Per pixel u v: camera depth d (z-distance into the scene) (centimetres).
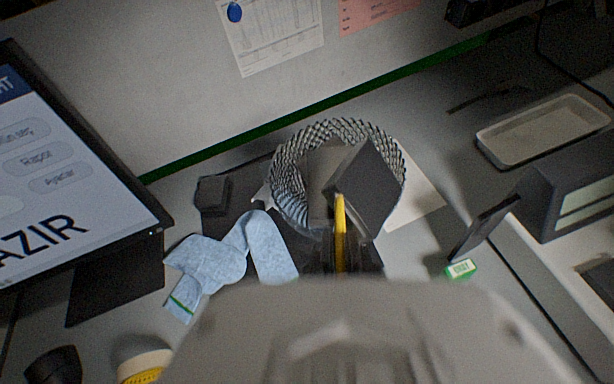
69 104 36.8
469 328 6.6
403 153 65.9
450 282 8.4
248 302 8.4
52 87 34.7
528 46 76.5
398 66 73.0
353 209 26.2
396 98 76.2
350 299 8.0
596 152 37.0
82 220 48.1
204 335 7.4
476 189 57.6
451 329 6.6
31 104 34.6
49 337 59.4
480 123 66.1
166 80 56.3
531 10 73.7
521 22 212.9
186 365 6.6
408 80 79.1
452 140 65.2
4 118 34.8
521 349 6.0
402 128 70.2
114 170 43.8
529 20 213.9
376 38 64.8
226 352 6.7
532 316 44.3
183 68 55.7
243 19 52.6
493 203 55.3
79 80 51.2
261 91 65.2
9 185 40.4
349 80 71.2
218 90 61.5
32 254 49.8
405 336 6.5
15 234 46.1
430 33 68.7
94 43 47.8
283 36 57.4
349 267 13.0
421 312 7.2
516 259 45.5
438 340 6.3
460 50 211.8
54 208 45.0
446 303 7.5
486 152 60.5
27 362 57.4
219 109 65.1
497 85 70.4
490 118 66.3
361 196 27.2
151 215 51.9
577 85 66.3
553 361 5.8
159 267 61.4
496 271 48.8
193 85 58.9
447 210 56.4
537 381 5.3
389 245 55.0
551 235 40.4
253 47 57.1
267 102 68.0
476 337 6.3
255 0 50.9
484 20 71.1
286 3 53.0
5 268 50.0
